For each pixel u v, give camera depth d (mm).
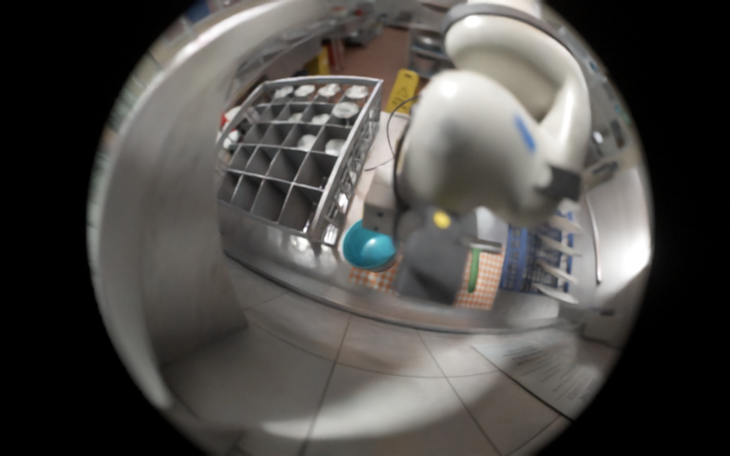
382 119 558
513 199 66
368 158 521
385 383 121
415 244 90
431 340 257
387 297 440
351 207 489
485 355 182
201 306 71
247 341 112
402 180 123
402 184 125
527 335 255
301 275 441
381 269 271
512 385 83
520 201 64
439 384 121
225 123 448
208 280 82
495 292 432
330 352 161
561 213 488
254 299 212
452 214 106
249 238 472
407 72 1073
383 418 68
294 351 137
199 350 56
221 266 97
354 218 483
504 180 62
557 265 400
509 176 59
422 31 1058
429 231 94
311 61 1420
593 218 260
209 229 81
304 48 949
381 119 558
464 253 88
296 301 284
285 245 468
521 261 366
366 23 2238
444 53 1156
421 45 1168
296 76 1392
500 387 89
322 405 72
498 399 68
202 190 67
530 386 61
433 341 253
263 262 403
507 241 463
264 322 166
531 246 452
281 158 378
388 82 1792
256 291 243
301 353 138
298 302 283
